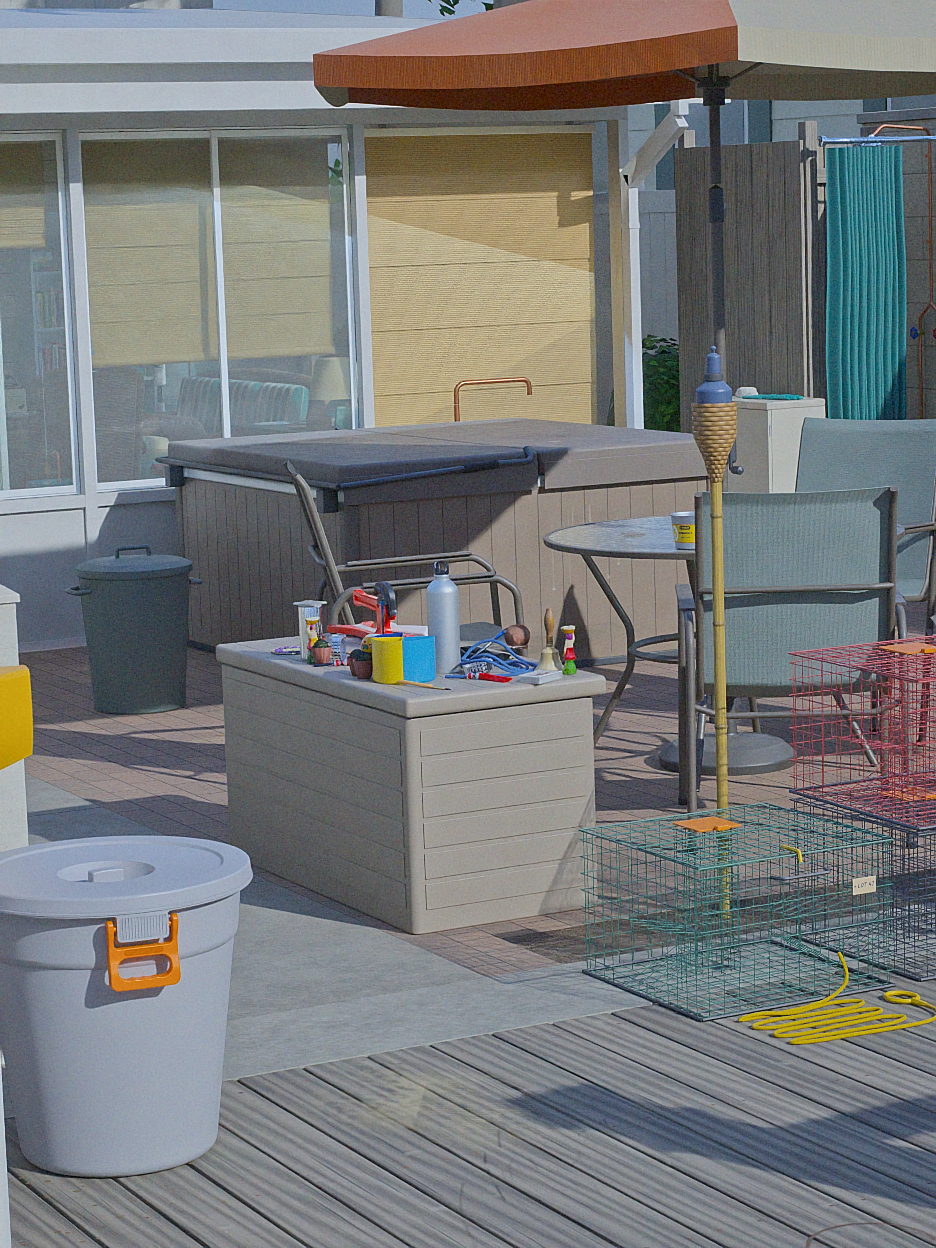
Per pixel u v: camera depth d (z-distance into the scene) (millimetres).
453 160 12932
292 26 13199
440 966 6822
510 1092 5830
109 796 8977
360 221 12596
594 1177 5314
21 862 5556
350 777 7342
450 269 12993
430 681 7267
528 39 8081
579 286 13307
